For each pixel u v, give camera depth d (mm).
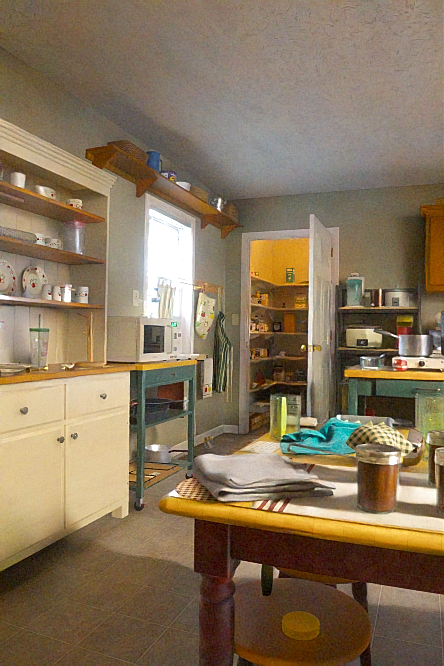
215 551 875
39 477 2143
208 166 4280
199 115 3263
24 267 2624
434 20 2177
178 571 2168
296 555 834
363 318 4834
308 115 3231
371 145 3717
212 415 5087
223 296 5323
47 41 2403
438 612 1835
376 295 4426
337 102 3033
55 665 1503
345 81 2771
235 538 874
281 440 1311
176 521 2764
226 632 882
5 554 1957
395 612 1841
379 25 2237
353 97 2960
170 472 3257
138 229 3713
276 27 2281
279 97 2989
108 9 2157
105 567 2187
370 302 4487
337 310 4493
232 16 2204
